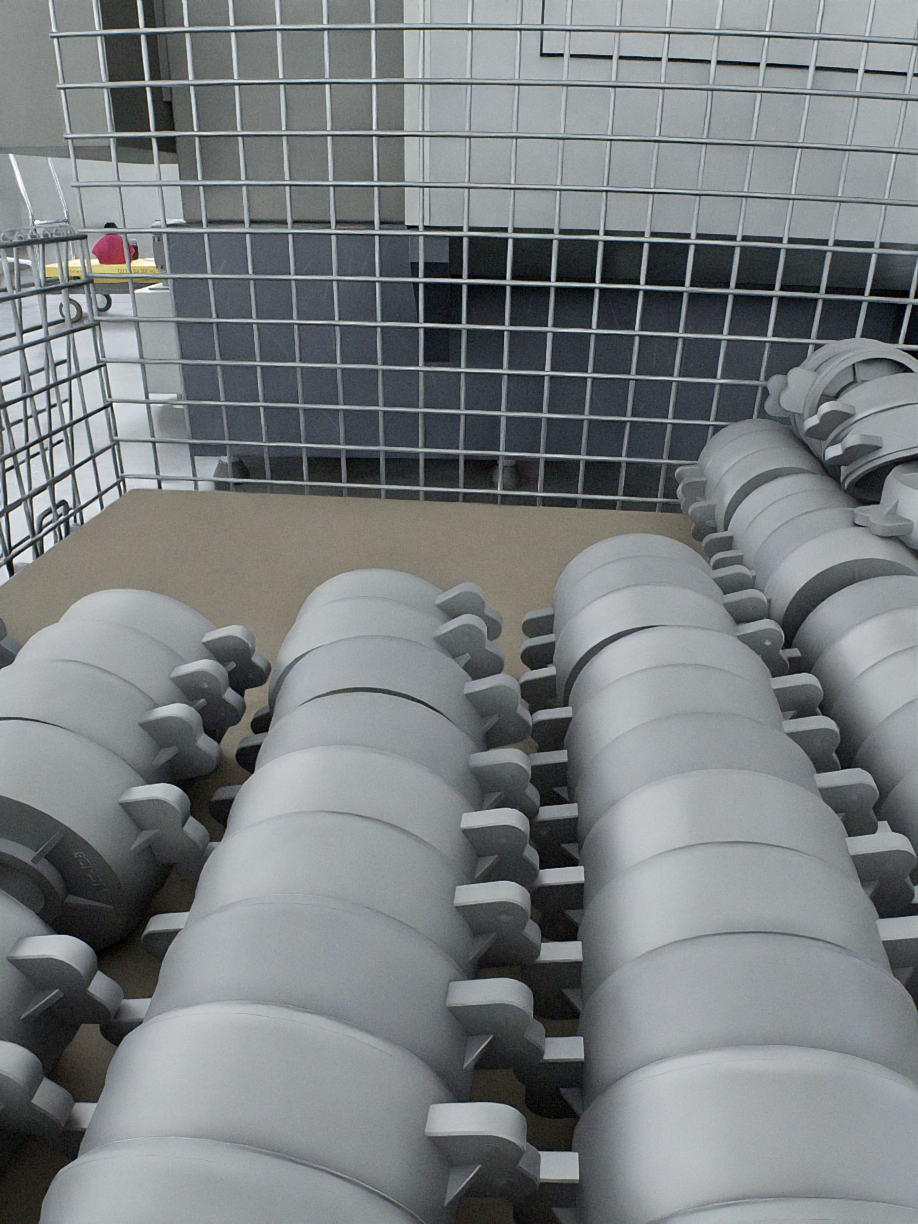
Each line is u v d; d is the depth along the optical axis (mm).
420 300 930
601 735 425
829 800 394
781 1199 204
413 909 305
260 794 359
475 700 449
